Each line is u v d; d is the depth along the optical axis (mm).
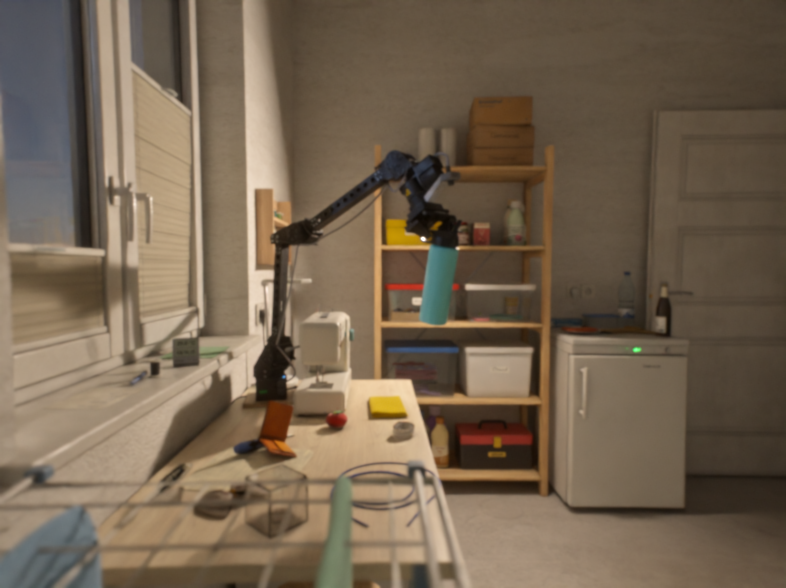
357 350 2958
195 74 1758
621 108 2905
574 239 2943
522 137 2602
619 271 2958
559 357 2543
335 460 1127
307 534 818
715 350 2851
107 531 834
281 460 1124
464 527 2290
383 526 843
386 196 2911
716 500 2596
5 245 662
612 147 2917
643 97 2904
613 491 2417
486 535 2224
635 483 2417
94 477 867
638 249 2952
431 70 2875
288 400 1590
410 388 1799
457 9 2859
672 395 2396
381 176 1326
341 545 473
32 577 472
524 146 2606
